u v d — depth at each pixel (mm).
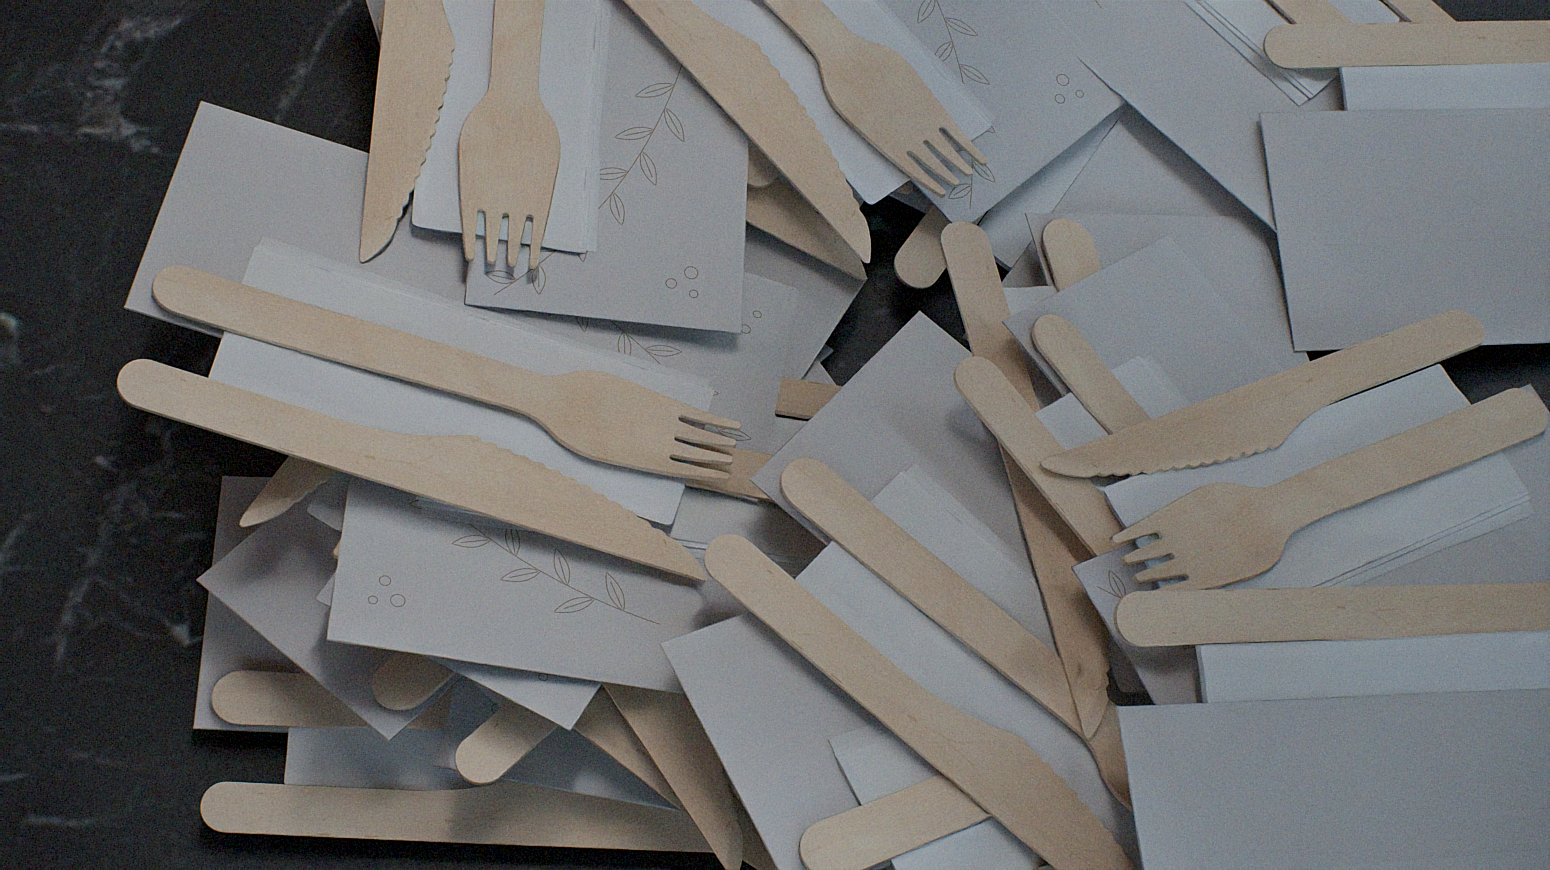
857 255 884
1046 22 932
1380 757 800
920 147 896
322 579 855
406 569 818
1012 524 837
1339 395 867
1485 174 924
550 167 872
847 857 778
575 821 848
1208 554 818
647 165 884
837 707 804
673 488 842
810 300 902
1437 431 870
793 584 808
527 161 872
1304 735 792
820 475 825
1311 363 873
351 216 865
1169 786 770
